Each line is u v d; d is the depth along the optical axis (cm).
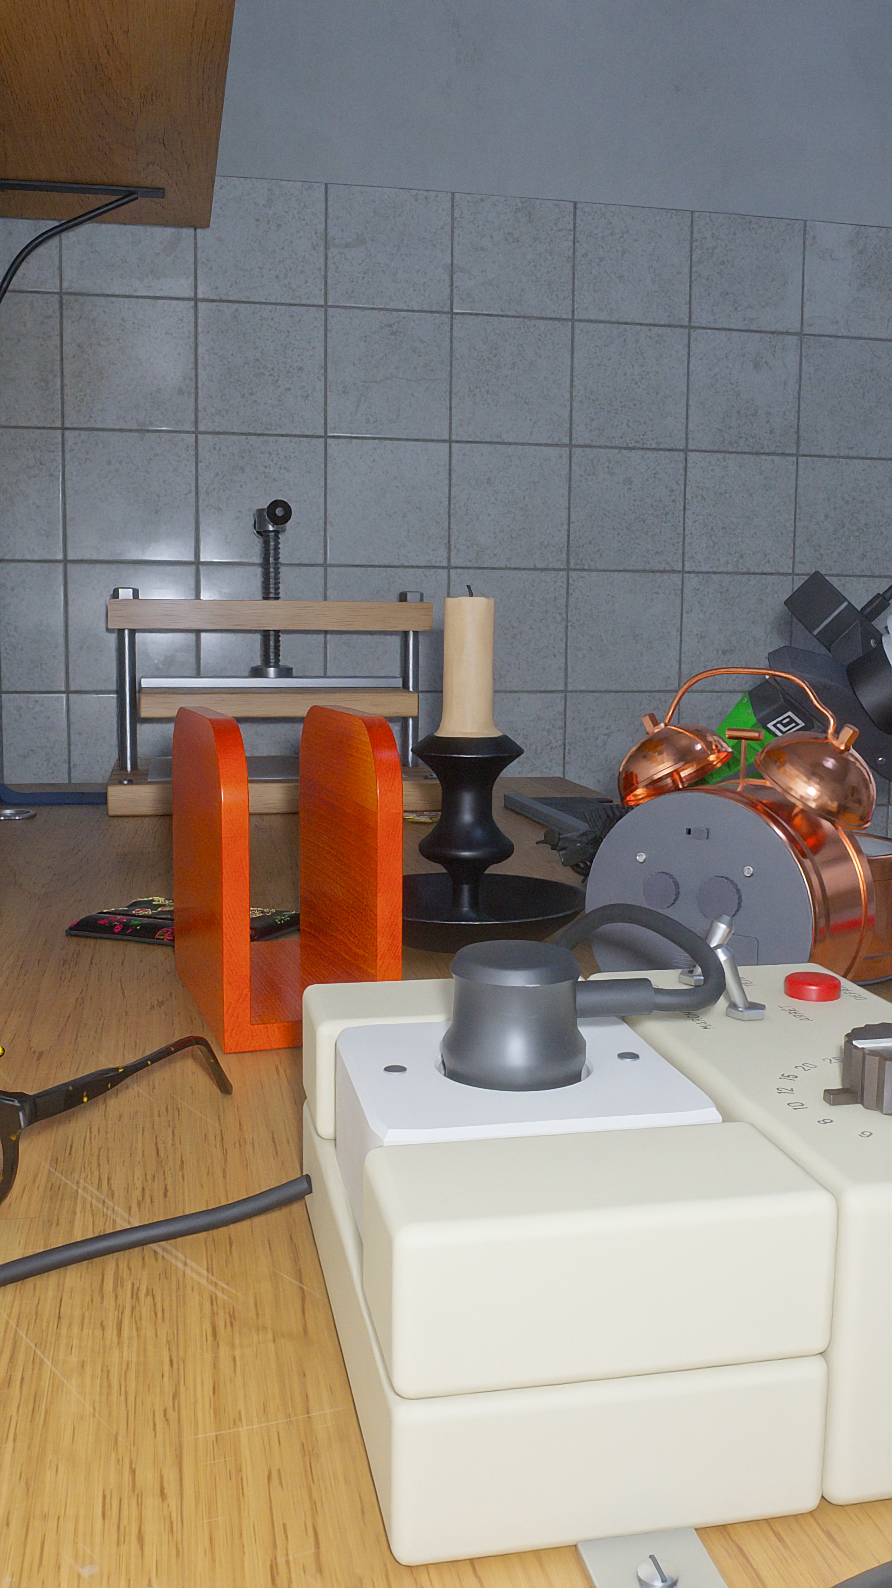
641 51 163.7
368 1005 40.1
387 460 163.6
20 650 157.8
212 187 131.0
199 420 158.7
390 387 162.6
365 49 157.3
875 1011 39.9
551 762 172.2
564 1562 26.5
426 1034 37.3
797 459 174.2
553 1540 26.6
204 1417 31.3
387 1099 32.1
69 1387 32.5
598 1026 38.2
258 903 88.9
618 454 169.2
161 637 160.8
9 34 95.9
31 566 156.9
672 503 171.4
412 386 163.1
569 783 157.0
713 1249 26.5
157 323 156.4
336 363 161.0
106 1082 42.5
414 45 158.3
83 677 159.6
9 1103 39.1
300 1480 29.0
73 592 158.2
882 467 176.5
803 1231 26.9
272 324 159.0
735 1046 36.5
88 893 91.5
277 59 155.5
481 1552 26.3
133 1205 42.8
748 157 167.9
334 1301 35.1
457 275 162.6
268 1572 26.1
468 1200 26.6
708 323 169.5
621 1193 27.0
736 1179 27.7
